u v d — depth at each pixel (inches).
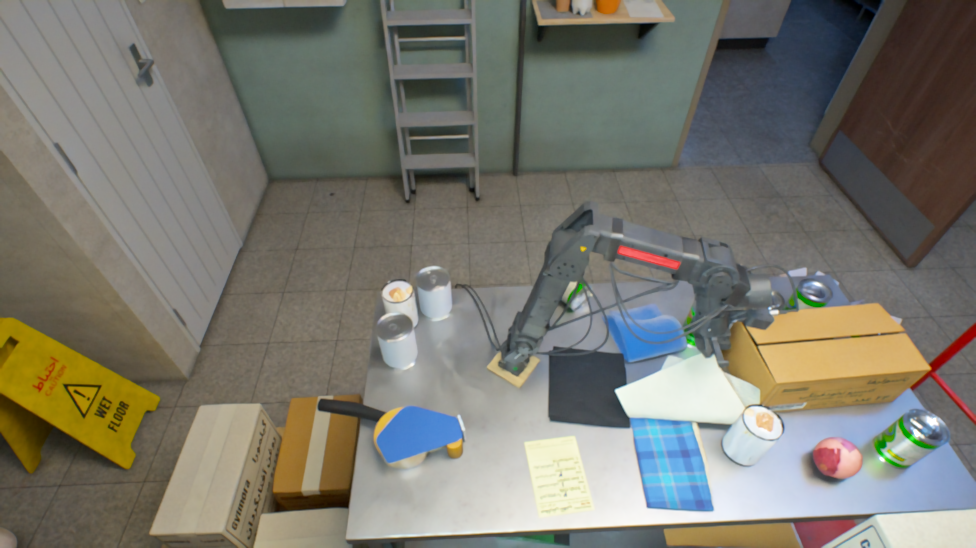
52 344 66.80
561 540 58.61
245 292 96.86
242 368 85.24
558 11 90.02
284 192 117.94
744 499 37.76
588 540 58.75
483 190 117.89
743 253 103.07
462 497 38.01
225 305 94.69
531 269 100.44
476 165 109.31
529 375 45.01
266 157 116.73
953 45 88.75
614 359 46.13
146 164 74.90
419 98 107.82
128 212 70.54
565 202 114.66
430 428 39.52
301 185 119.72
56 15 59.23
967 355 85.93
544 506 37.50
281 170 119.48
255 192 112.96
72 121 61.09
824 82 152.68
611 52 102.39
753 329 41.84
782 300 45.43
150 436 77.08
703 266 33.00
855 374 39.11
